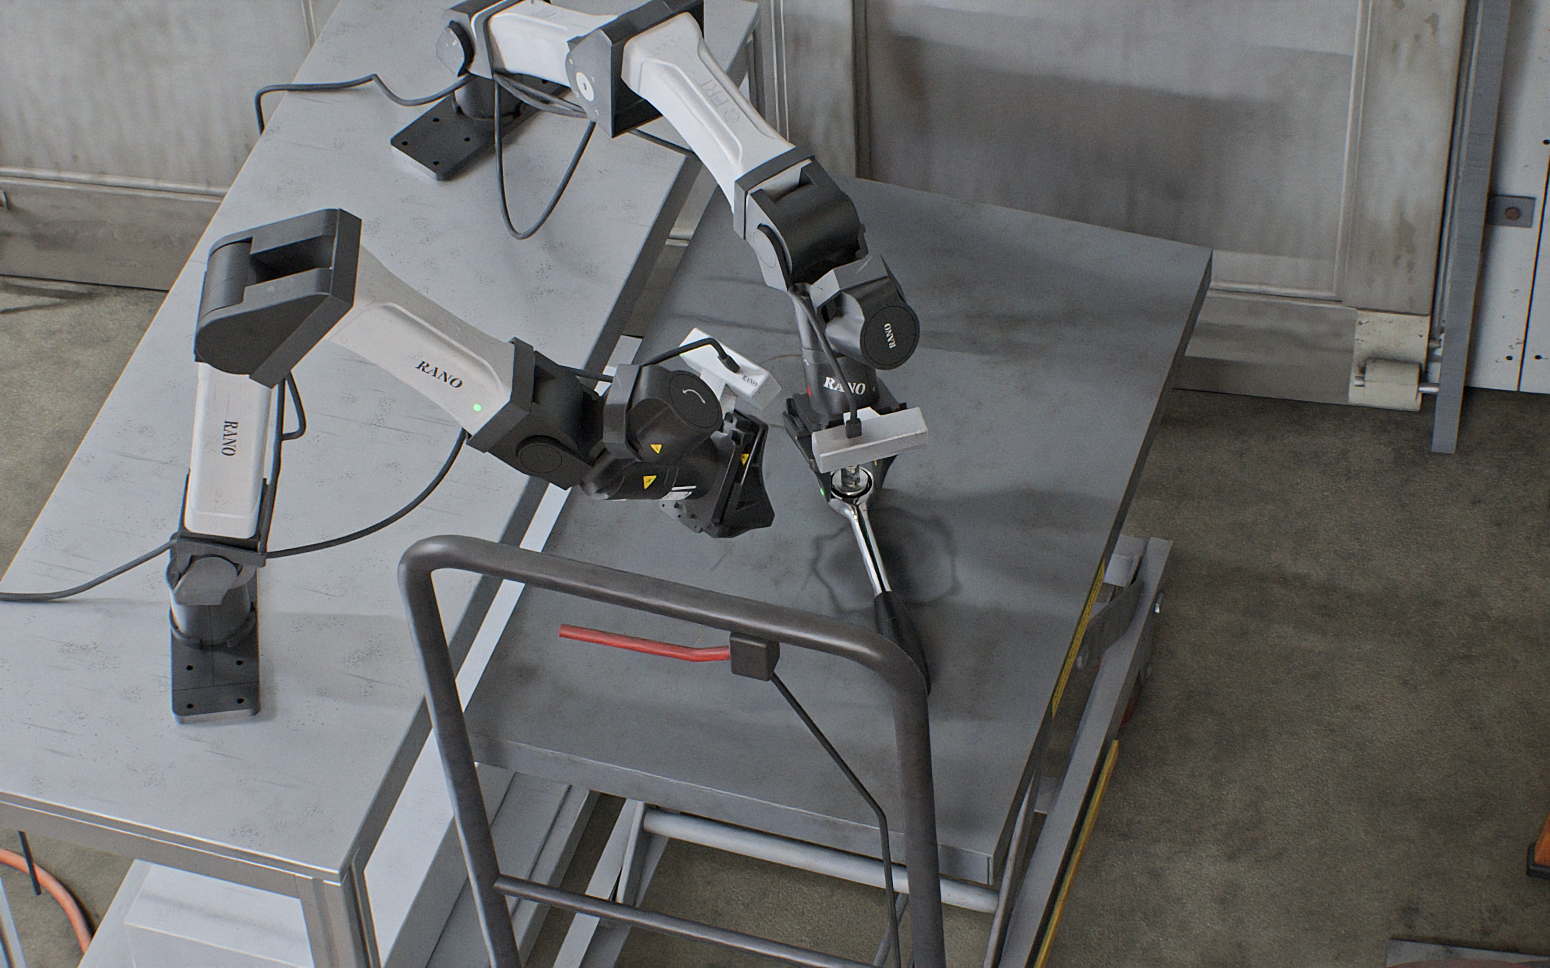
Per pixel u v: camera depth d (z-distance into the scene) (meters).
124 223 4.465
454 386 3.139
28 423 4.414
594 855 4.006
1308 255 4.228
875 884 3.705
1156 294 3.646
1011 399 3.567
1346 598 4.191
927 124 4.181
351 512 3.469
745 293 3.663
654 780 3.311
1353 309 4.256
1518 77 4.042
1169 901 3.947
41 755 3.305
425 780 3.755
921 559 3.448
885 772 3.300
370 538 3.449
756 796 3.288
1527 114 4.075
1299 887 3.952
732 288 3.668
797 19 4.088
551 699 3.362
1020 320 3.630
